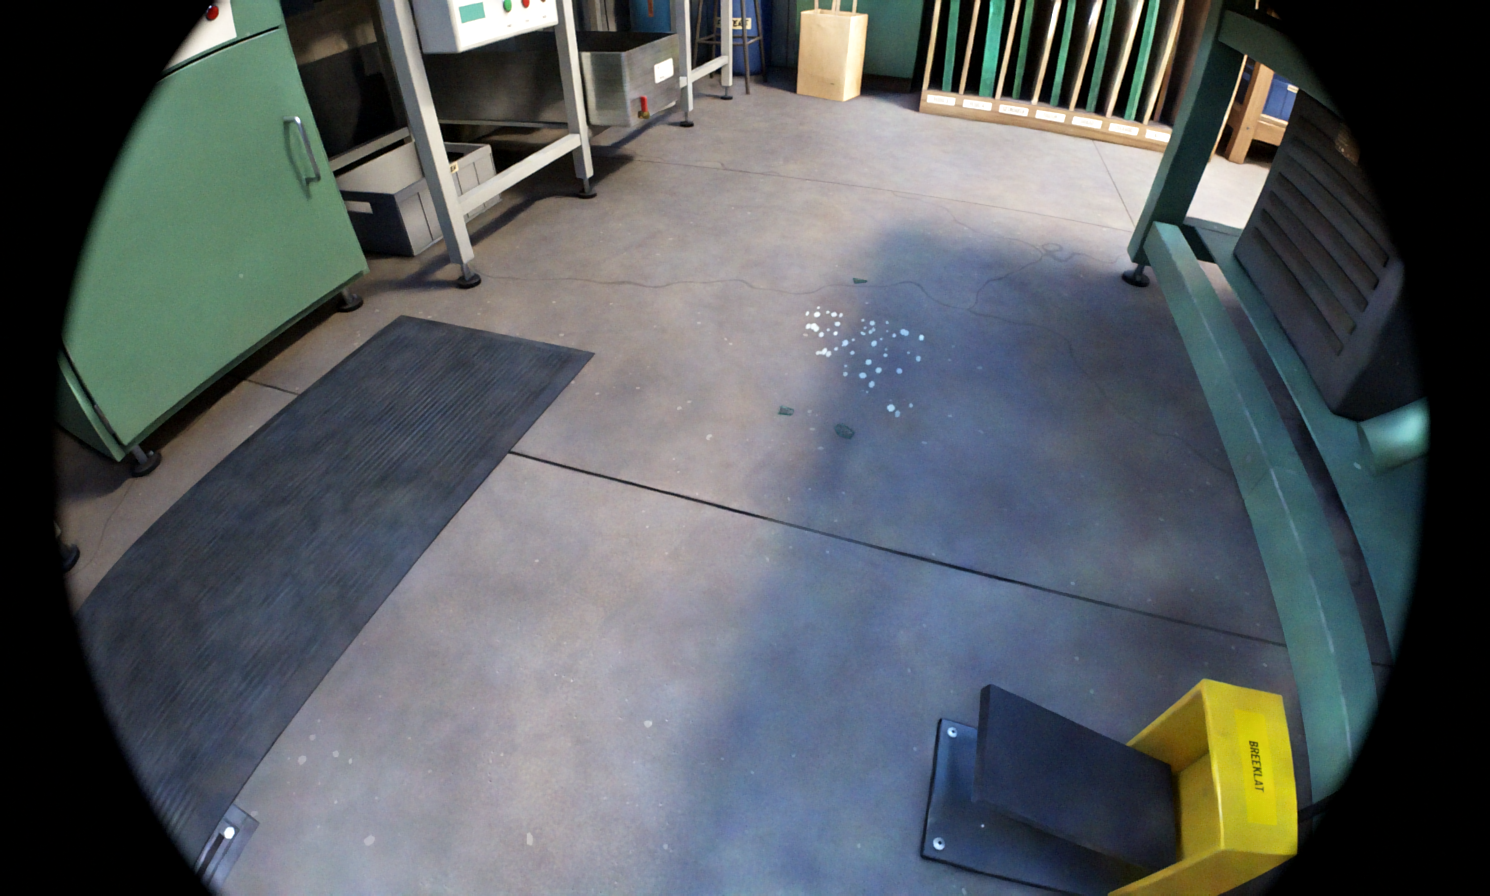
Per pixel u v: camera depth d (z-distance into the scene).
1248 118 2.200
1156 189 1.288
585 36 1.854
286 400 1.082
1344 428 0.769
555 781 0.616
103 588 0.748
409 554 0.823
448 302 1.337
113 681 0.644
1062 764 0.514
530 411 1.048
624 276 1.421
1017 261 1.502
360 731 0.644
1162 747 0.555
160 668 0.668
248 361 1.180
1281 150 1.001
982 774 0.488
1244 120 2.213
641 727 0.661
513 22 1.151
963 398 1.091
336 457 0.959
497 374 1.124
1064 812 0.484
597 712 0.673
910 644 0.737
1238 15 0.914
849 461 0.971
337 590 0.773
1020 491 0.924
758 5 2.696
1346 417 0.788
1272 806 0.393
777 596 0.787
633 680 0.702
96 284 0.740
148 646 0.690
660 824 0.588
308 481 0.917
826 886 0.547
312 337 1.241
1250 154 2.484
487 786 0.609
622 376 1.134
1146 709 0.666
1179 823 0.544
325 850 0.548
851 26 2.468
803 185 1.864
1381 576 0.577
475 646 0.729
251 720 0.635
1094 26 2.124
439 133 1.168
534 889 0.539
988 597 0.786
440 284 1.400
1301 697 0.552
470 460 0.956
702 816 0.594
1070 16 2.165
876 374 1.142
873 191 1.835
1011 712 0.532
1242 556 0.826
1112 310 1.336
